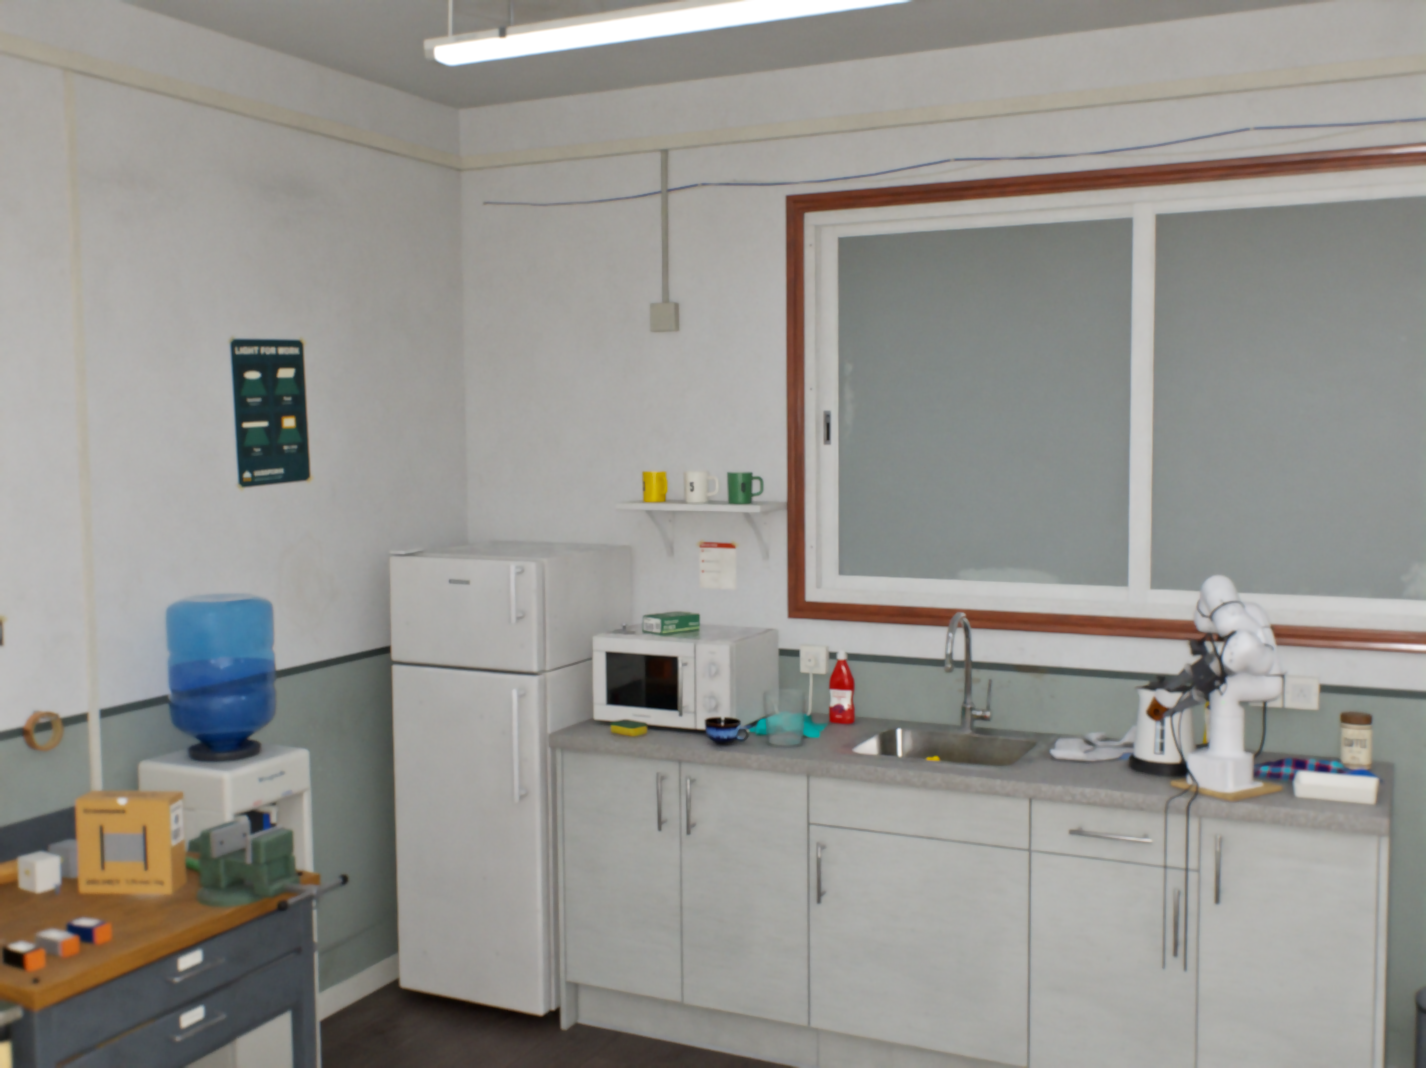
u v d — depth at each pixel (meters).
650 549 4.784
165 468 3.868
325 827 4.471
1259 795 3.508
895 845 3.863
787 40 4.128
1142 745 3.756
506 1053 4.211
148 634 3.830
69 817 3.558
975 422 4.338
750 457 4.602
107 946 2.858
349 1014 4.500
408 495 4.796
